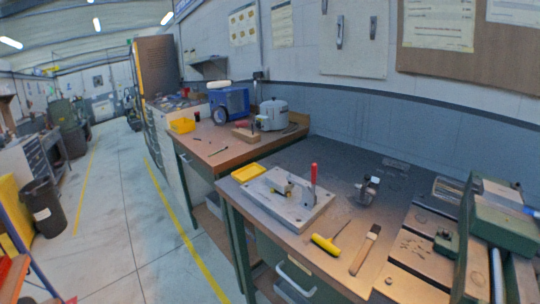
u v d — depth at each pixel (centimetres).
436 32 60.9
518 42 38.8
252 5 136.9
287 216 58.8
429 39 63.9
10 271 61.0
